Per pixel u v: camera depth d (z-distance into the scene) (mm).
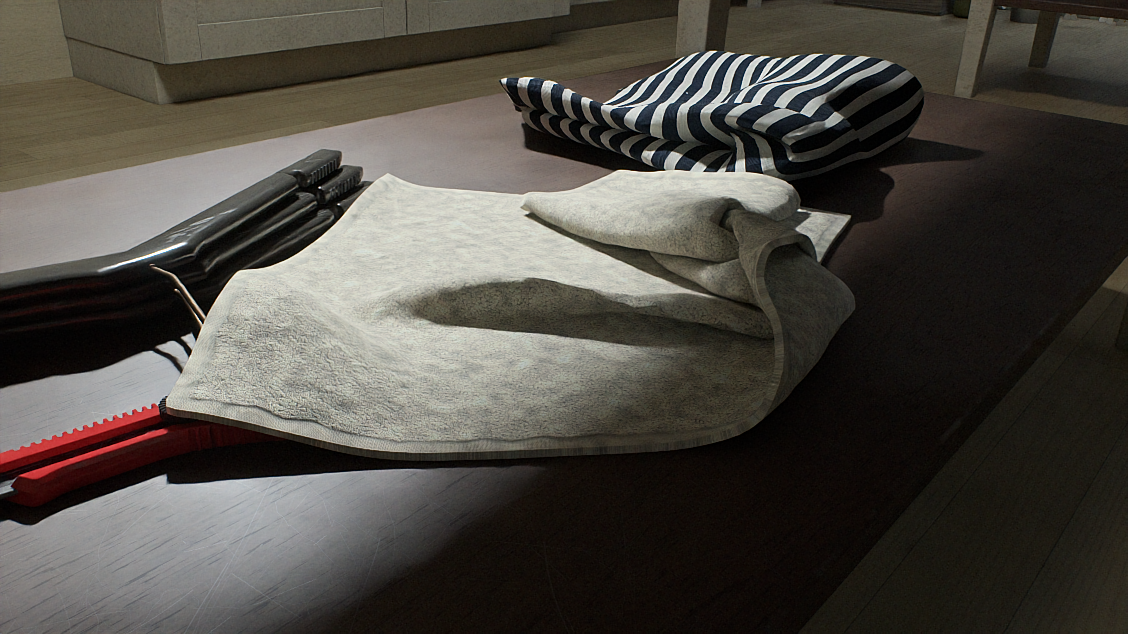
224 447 399
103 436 387
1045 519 773
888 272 607
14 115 1831
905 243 657
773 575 338
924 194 764
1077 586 699
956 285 591
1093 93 2427
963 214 721
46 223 632
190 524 352
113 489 370
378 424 408
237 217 559
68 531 346
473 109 976
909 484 400
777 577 337
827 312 487
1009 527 761
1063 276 612
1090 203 758
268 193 596
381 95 2106
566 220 630
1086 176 830
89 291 472
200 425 393
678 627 313
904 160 856
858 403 452
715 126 752
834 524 366
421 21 2323
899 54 2877
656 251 581
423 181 747
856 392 462
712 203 567
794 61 923
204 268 519
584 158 824
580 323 511
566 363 470
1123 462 854
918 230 683
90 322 488
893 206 732
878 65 884
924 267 617
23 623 304
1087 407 943
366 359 442
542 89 821
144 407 405
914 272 609
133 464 380
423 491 376
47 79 2131
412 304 505
